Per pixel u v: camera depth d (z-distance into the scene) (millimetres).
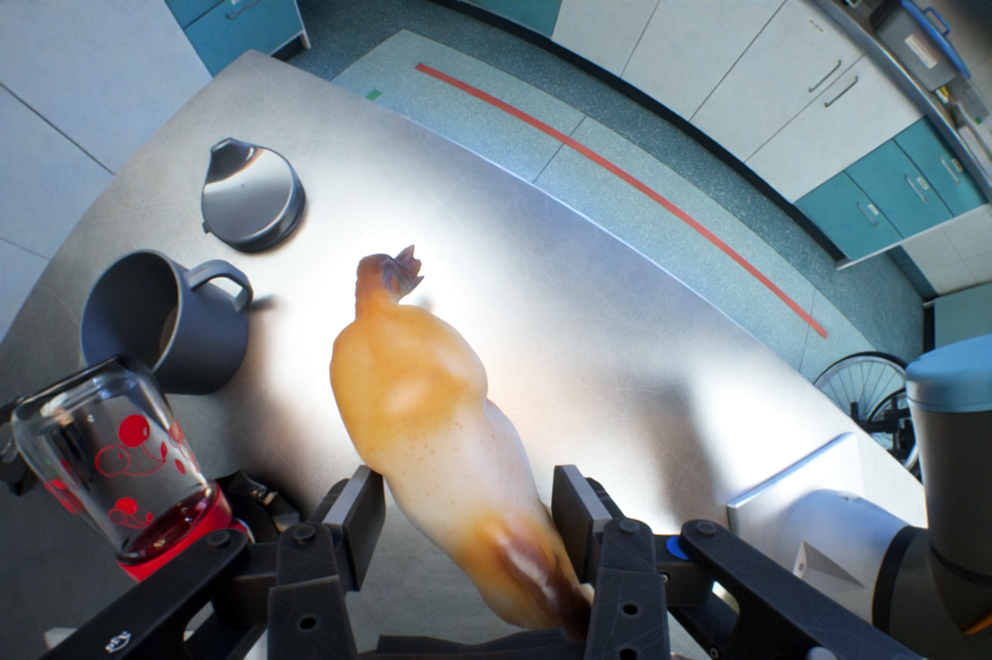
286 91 242
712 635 58
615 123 1481
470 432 98
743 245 1473
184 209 203
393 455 91
